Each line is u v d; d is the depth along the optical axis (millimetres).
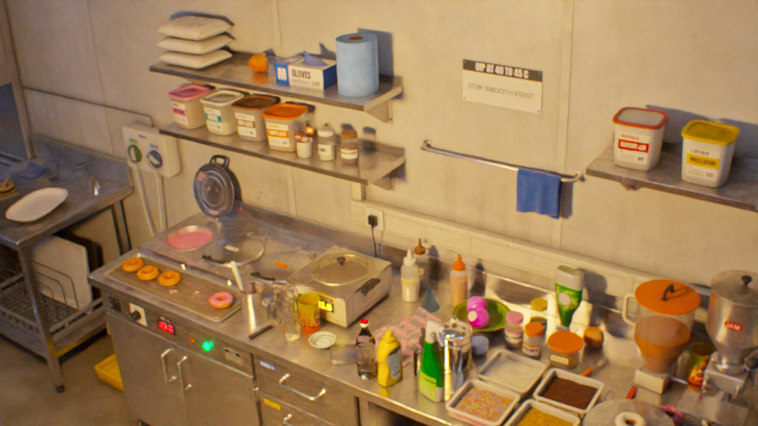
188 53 3393
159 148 3903
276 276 3339
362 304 3112
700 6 2370
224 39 3400
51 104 4432
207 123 3491
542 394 2657
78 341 4233
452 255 3273
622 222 2798
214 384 3302
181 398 3493
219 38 3386
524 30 2722
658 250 2762
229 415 3332
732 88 2411
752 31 2312
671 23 2439
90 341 4611
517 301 3160
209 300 3270
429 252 3334
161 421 3675
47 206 4078
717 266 2662
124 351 3610
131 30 3819
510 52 2783
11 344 4598
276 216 3729
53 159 4593
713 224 2614
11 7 4304
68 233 4392
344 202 3486
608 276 2858
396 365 2753
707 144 2311
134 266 3458
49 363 4125
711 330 2402
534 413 2578
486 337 2989
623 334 2949
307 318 3019
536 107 2807
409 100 3095
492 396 2657
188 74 3341
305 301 3067
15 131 4651
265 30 3355
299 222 3660
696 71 2454
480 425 2549
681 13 2410
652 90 2557
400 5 2952
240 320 3141
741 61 2365
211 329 3102
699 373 2659
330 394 2908
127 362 3634
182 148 3942
